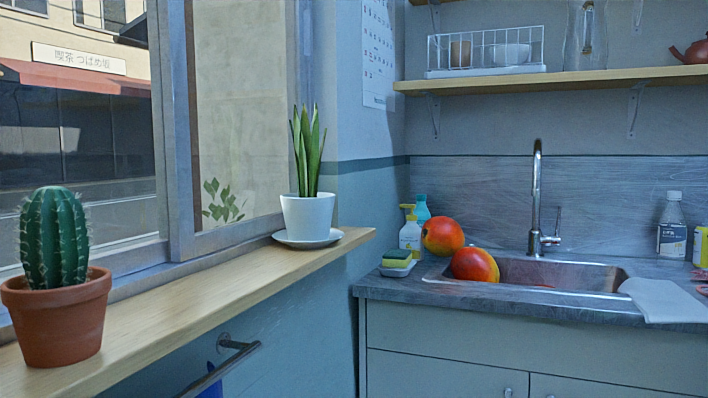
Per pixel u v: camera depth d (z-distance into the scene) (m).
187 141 0.755
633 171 1.456
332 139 1.146
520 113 1.554
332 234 1.004
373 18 1.345
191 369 0.682
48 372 0.433
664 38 1.395
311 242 0.902
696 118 1.388
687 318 0.962
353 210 1.255
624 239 1.484
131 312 0.586
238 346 0.731
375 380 1.272
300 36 1.092
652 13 1.399
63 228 0.441
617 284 1.367
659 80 1.268
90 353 0.460
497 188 1.602
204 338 0.707
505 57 1.333
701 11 1.357
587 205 1.511
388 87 1.494
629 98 1.437
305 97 1.124
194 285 0.697
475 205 1.633
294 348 0.971
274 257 0.865
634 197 1.463
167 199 0.755
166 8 0.710
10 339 0.504
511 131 1.569
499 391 1.159
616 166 1.471
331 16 1.115
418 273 1.324
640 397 1.050
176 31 0.725
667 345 1.021
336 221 1.165
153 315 0.575
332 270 1.139
